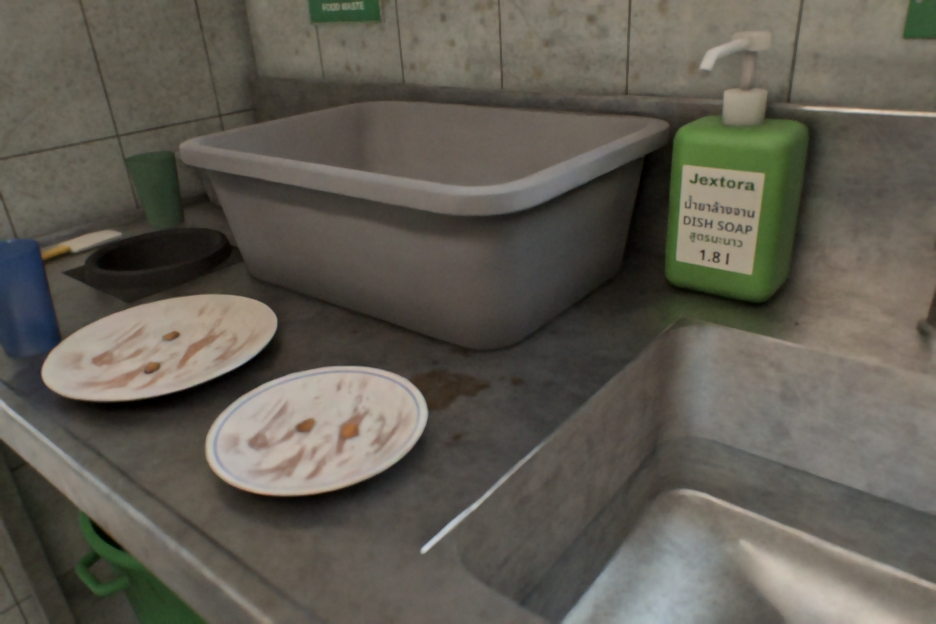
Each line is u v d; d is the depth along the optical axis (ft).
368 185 2.099
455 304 2.226
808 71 2.450
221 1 4.135
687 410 2.532
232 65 4.285
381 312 2.517
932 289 2.375
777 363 2.277
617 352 2.238
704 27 2.615
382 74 3.749
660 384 2.420
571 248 2.396
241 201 2.755
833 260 2.544
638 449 2.399
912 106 2.296
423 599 1.382
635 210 2.981
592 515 2.207
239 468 1.733
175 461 1.847
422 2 3.399
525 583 1.933
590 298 2.624
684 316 2.442
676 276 2.602
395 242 2.263
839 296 2.513
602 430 2.111
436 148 3.406
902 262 2.402
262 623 1.306
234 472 1.706
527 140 3.061
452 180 3.395
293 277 2.792
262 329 2.430
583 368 2.159
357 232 2.368
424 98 3.495
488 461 1.768
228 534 1.583
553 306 2.441
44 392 2.223
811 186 2.496
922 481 2.123
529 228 2.120
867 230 2.434
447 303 2.249
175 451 1.888
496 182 3.229
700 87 2.708
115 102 3.797
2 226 3.509
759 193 2.290
